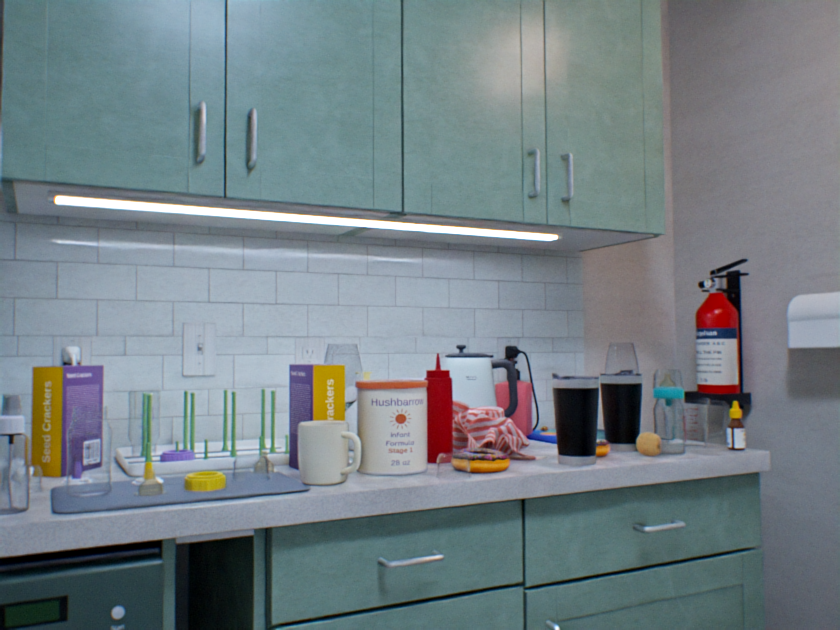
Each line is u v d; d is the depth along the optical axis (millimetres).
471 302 1949
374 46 1504
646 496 1440
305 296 1748
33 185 1242
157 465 1305
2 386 1463
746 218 2047
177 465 1320
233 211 1421
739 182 2069
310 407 1306
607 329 2153
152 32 1314
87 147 1258
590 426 1390
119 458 1429
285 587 1117
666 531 1459
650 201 1817
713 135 2152
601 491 1392
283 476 1253
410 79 1537
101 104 1271
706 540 1505
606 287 2159
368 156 1489
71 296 1525
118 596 993
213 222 1606
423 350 1880
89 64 1265
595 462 1405
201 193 1337
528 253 2037
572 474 1335
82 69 1260
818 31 1864
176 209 1377
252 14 1394
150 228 1600
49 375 1303
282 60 1418
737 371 1997
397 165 1515
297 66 1431
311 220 1500
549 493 1310
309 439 1198
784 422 1932
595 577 1386
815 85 1869
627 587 1406
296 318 1736
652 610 1434
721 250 2120
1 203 1480
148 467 1199
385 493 1171
